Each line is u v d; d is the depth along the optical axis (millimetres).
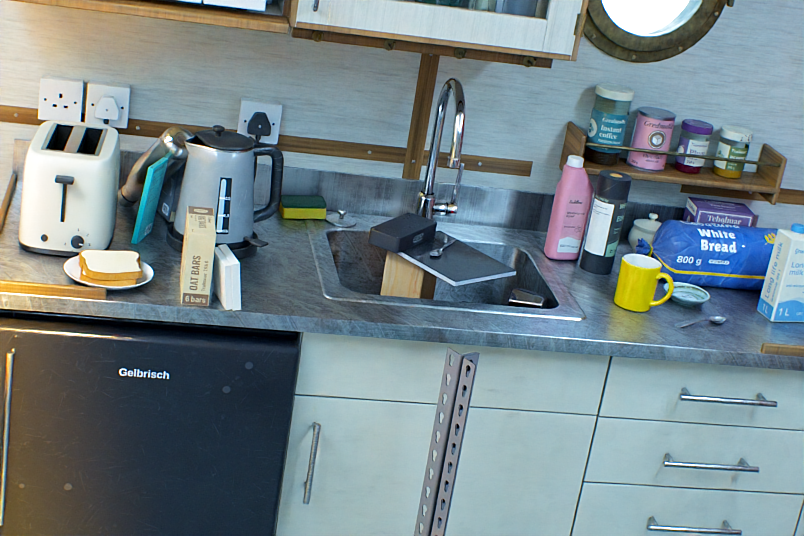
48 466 2515
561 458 2725
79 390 2469
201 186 2642
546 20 2612
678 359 2637
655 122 3000
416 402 2637
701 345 2652
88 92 2842
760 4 3040
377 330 2516
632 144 3049
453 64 2982
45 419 2480
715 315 2816
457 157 2768
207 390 2508
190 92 2916
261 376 2514
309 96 2959
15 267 2489
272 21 2487
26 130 2892
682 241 2899
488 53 2708
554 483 2744
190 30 2869
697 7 2993
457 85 2790
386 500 2699
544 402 2673
